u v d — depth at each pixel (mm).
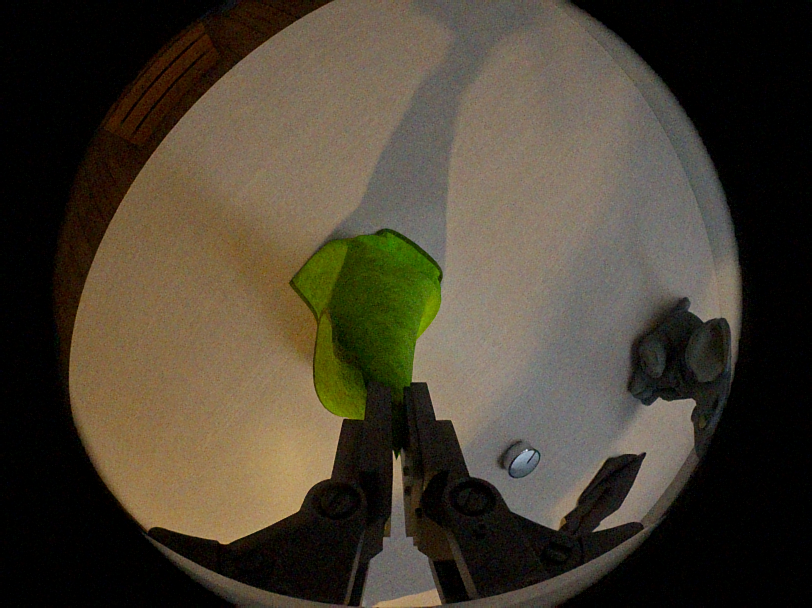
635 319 349
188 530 279
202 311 251
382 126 256
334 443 294
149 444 255
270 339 267
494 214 287
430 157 268
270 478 288
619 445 392
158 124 773
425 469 53
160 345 247
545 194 294
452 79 258
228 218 244
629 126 306
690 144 272
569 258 311
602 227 315
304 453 290
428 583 370
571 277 315
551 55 270
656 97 272
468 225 284
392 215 270
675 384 285
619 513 466
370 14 229
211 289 250
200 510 279
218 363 261
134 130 662
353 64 239
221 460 275
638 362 365
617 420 376
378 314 140
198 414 264
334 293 212
